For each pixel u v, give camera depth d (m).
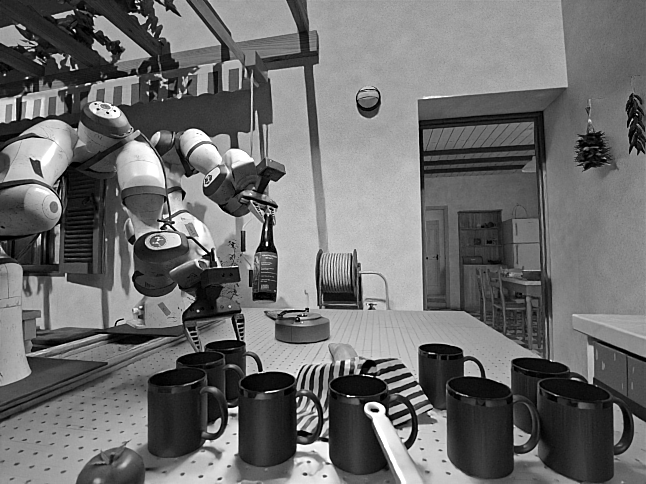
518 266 5.871
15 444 0.456
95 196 2.547
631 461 0.406
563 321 2.141
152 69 2.574
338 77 2.323
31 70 2.763
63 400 0.607
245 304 2.383
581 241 1.922
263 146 2.413
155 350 0.924
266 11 2.463
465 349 0.939
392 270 2.185
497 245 6.383
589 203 1.834
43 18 2.273
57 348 0.856
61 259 2.653
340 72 2.322
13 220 0.585
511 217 6.538
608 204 1.669
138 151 0.847
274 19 2.446
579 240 1.943
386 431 0.320
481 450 0.388
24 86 2.848
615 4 1.548
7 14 2.073
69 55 2.769
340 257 2.009
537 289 3.601
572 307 2.030
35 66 2.796
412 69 2.220
